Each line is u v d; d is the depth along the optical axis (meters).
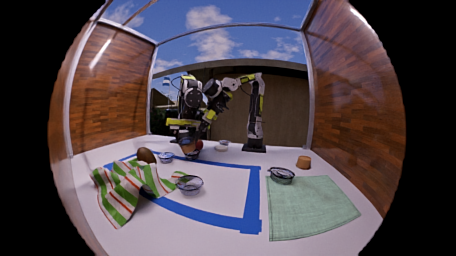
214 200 0.266
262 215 0.210
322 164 0.441
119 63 0.521
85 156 0.287
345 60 0.234
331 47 0.300
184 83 0.442
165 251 0.097
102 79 0.413
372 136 0.151
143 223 0.143
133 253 0.059
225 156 0.588
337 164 0.360
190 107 0.462
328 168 0.389
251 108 0.677
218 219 0.201
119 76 0.569
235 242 0.142
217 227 0.179
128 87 0.696
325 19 0.211
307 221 0.157
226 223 0.191
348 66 0.229
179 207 0.223
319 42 0.392
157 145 0.696
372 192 0.093
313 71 0.588
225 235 0.159
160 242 0.113
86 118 0.340
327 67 0.406
